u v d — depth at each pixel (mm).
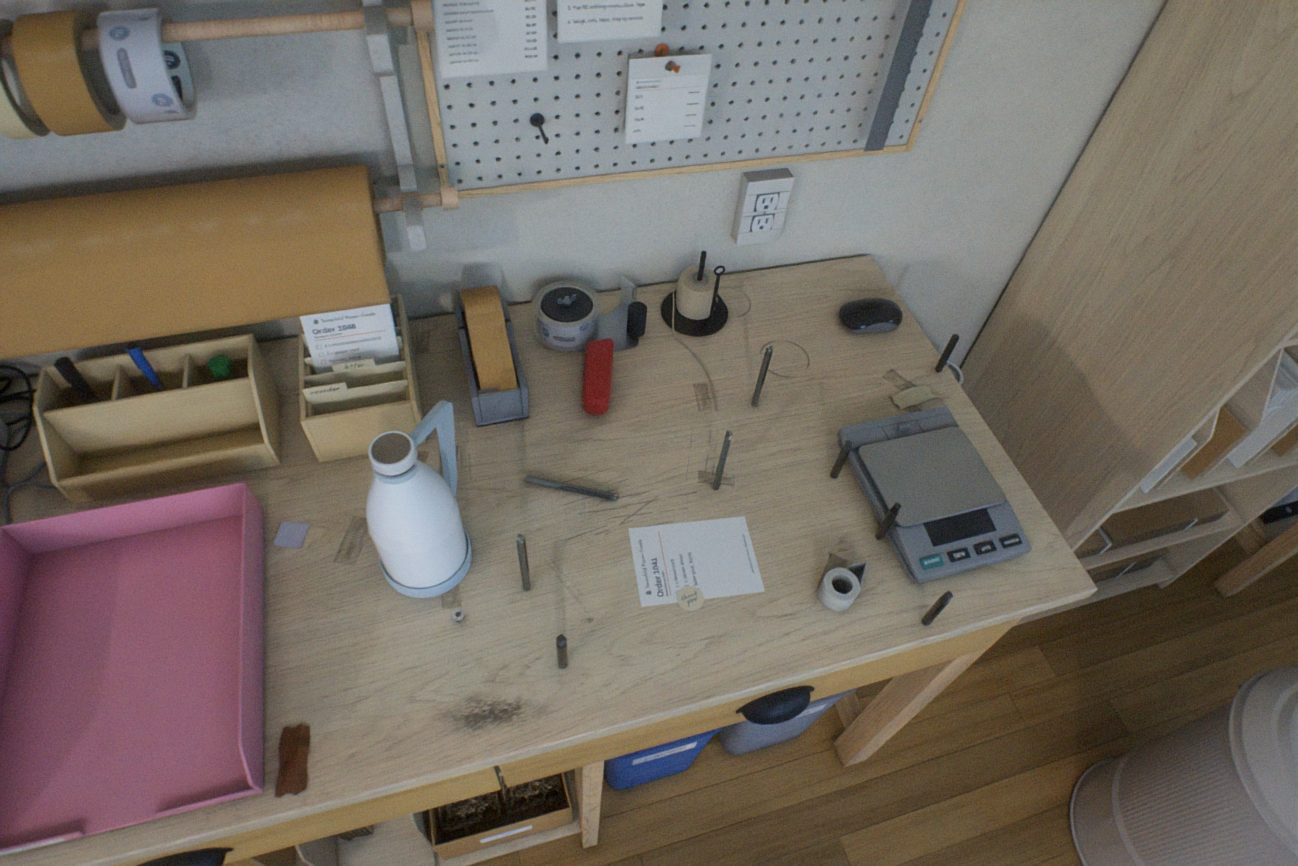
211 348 949
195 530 894
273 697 791
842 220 1257
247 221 797
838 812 1597
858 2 939
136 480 910
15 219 750
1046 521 1009
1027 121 1203
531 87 904
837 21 954
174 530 892
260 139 864
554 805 1424
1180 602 1973
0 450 931
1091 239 1297
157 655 800
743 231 1178
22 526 818
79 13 652
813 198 1202
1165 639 1904
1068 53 1121
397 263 1071
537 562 914
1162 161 1142
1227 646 1904
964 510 967
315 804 733
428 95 871
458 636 850
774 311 1217
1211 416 1275
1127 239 1227
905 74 983
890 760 1672
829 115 1059
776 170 1131
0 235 742
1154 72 1126
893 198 1251
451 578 868
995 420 1624
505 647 847
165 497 850
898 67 972
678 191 1116
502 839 1351
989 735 1722
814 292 1253
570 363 1114
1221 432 1357
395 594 874
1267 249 1016
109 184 851
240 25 682
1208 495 1713
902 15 970
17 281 754
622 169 1031
